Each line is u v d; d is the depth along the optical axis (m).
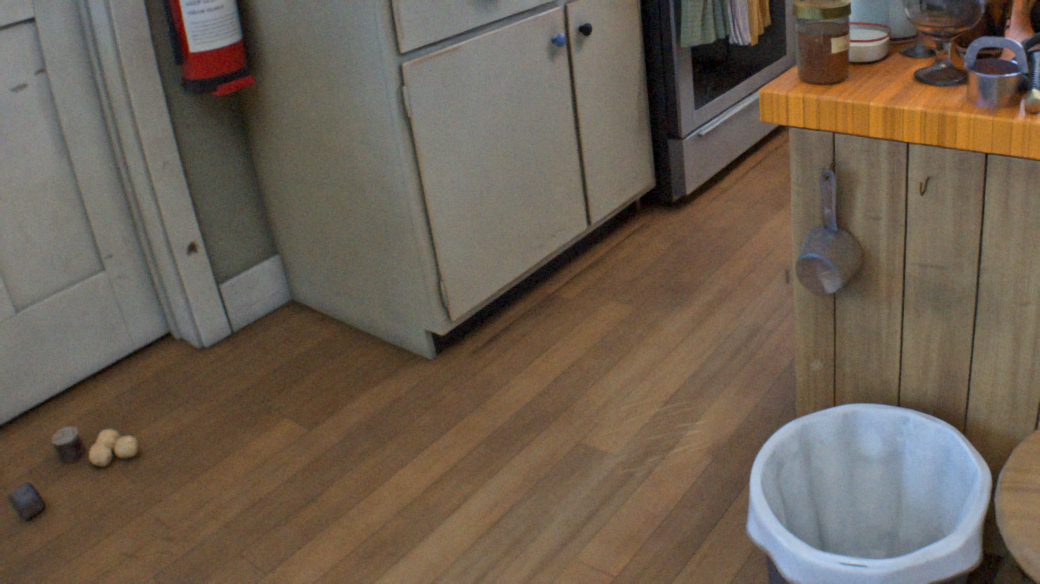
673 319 1.951
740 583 1.222
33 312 1.512
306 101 1.724
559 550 1.287
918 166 1.012
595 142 2.161
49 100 1.546
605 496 1.410
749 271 2.149
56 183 1.570
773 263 2.183
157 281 1.770
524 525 1.339
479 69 1.766
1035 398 1.032
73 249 1.611
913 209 1.032
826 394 1.177
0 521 1.187
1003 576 1.015
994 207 0.984
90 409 1.538
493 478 1.447
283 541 1.260
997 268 1.004
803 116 1.062
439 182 1.692
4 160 1.458
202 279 1.781
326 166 1.758
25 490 1.209
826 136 1.056
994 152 0.965
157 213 1.684
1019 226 0.977
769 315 1.956
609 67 2.181
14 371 1.466
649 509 1.380
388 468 1.458
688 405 1.652
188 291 1.748
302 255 1.926
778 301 2.011
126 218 1.720
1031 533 0.777
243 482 1.388
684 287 2.085
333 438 1.529
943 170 0.999
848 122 1.037
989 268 1.009
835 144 1.054
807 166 1.081
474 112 1.765
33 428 1.451
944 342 1.067
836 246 1.056
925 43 1.251
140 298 1.757
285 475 1.418
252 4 1.725
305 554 1.238
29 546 1.147
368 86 1.606
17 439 1.410
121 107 1.616
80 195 1.624
